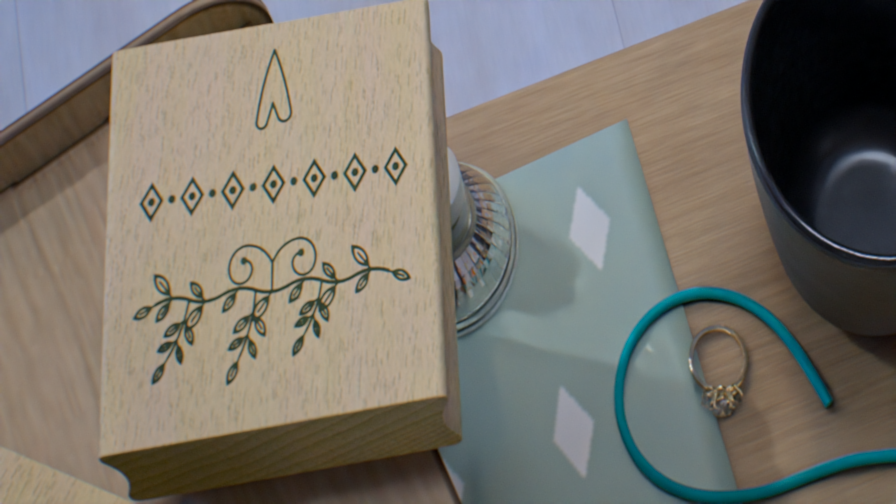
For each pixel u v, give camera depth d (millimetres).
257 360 357
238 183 373
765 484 530
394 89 380
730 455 537
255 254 366
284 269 364
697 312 555
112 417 354
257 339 359
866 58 544
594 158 578
